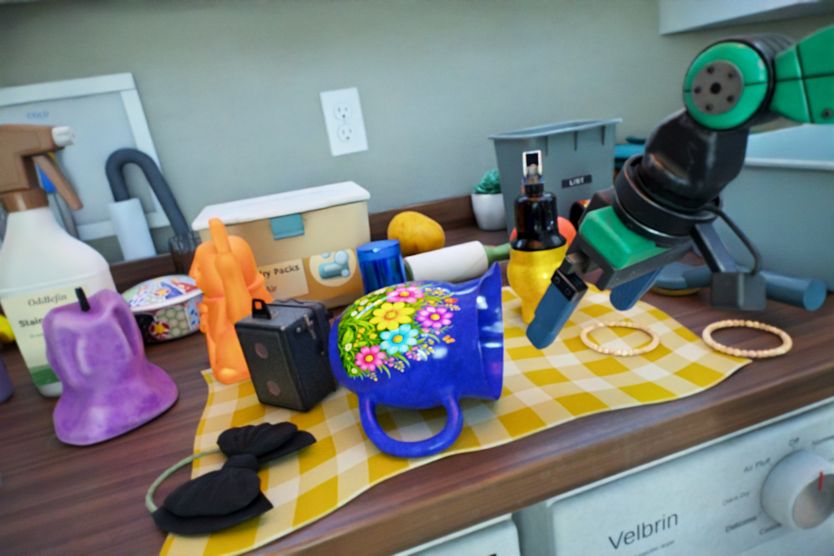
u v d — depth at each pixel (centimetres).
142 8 85.9
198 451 41.9
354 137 100.4
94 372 44.7
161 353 63.1
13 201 50.7
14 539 35.4
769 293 47.7
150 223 93.5
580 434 37.4
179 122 91.7
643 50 114.3
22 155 50.2
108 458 43.1
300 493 35.4
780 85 23.1
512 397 43.0
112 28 85.4
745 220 59.2
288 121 96.9
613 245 30.2
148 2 85.9
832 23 127.1
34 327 53.2
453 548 37.6
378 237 98.0
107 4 84.4
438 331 37.7
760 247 58.7
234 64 91.9
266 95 94.7
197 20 88.6
